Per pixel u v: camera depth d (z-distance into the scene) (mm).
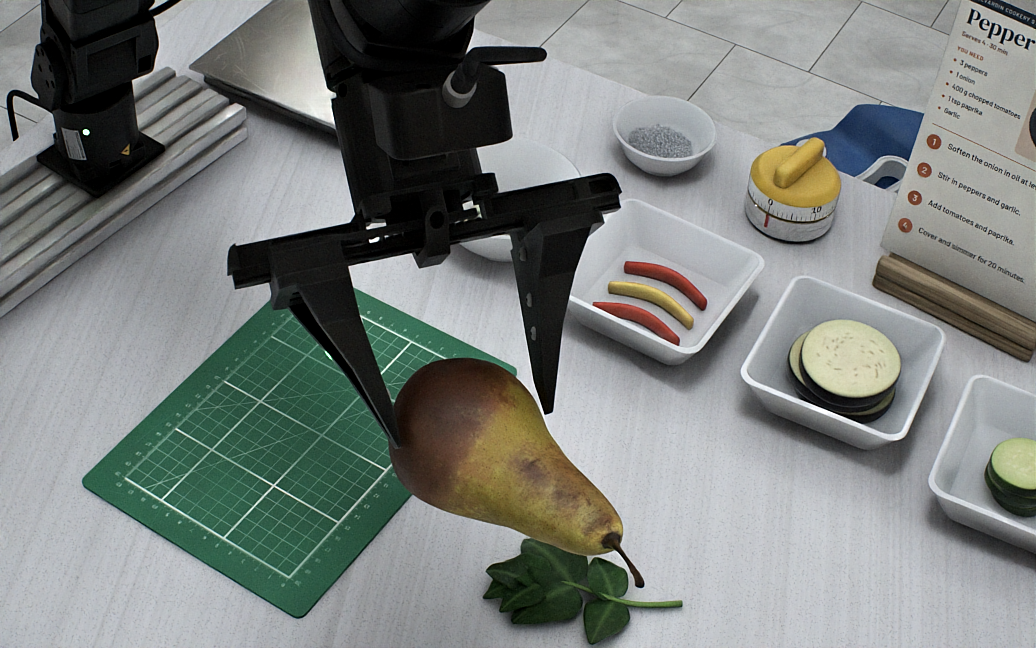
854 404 989
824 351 1011
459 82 550
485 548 938
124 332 1050
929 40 2966
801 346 1017
